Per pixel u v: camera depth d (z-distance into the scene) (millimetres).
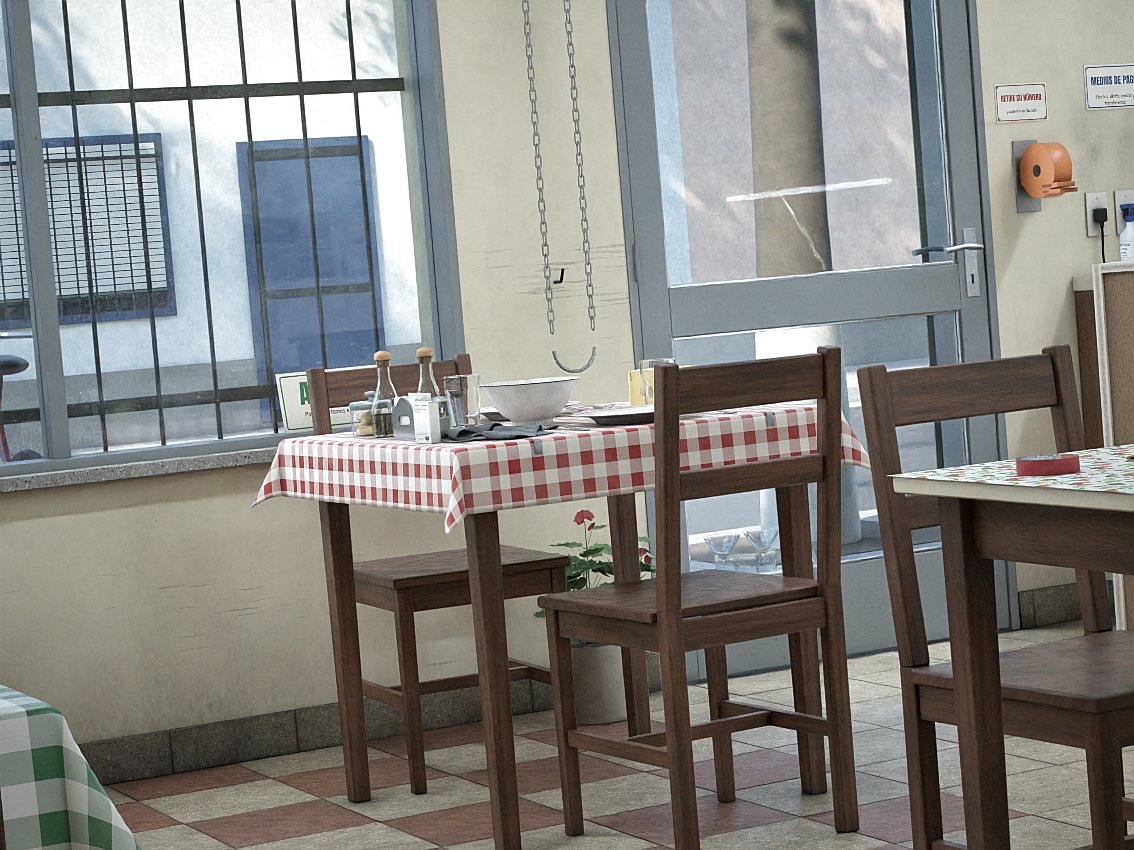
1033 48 6694
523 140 6010
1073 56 6756
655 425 4299
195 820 5115
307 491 5042
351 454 4838
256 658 5726
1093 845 3279
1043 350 3782
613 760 5381
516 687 6016
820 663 6417
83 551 5537
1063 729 3314
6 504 5457
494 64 5971
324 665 5803
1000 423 6664
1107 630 3756
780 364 4398
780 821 4682
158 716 5623
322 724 5791
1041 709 3348
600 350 6116
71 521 5523
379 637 5864
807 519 4856
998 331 6655
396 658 5885
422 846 4711
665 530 4309
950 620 3254
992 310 6645
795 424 4775
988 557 3193
